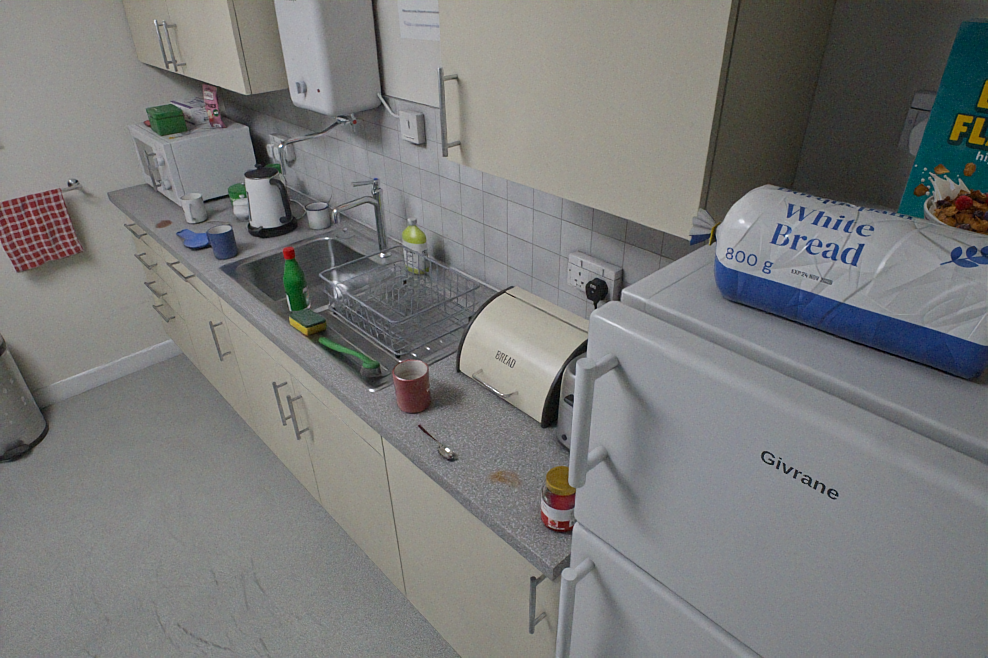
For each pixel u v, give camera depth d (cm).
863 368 61.8
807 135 107.9
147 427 278.1
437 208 197.0
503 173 120.6
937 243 57.9
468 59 115.6
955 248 57.1
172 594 205.7
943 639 54.9
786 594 66.9
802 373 62.6
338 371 156.1
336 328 174.2
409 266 200.0
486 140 120.5
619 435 77.4
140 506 238.6
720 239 70.6
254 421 245.1
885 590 57.5
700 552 74.5
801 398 58.6
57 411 288.5
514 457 129.3
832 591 62.1
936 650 55.8
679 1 82.0
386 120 199.3
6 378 251.8
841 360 63.0
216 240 208.4
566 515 109.8
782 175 107.8
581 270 155.8
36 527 230.0
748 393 60.8
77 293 283.7
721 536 70.9
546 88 104.6
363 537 195.6
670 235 136.1
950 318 57.1
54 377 290.8
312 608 201.1
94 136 264.1
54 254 263.9
